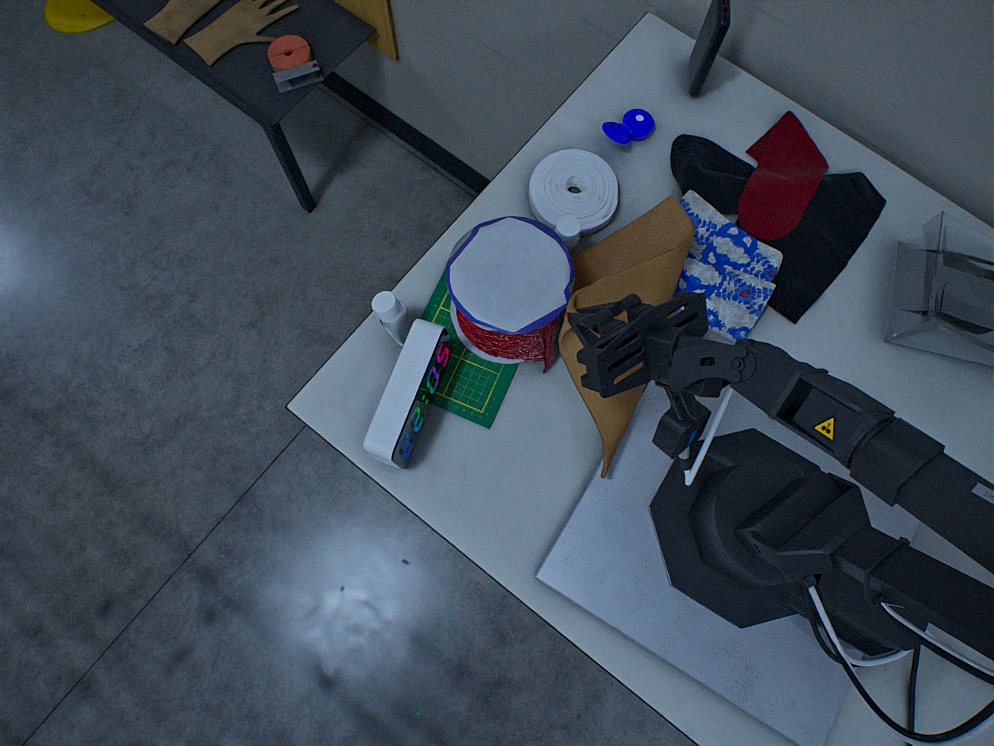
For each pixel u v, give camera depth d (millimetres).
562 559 726
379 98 1830
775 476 675
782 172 877
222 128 1937
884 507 750
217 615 1551
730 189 853
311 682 1514
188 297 1781
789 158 888
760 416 778
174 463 1652
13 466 1640
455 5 1303
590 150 891
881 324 827
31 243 1817
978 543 388
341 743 1479
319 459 1663
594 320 617
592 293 705
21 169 1884
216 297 1782
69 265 1801
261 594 1567
